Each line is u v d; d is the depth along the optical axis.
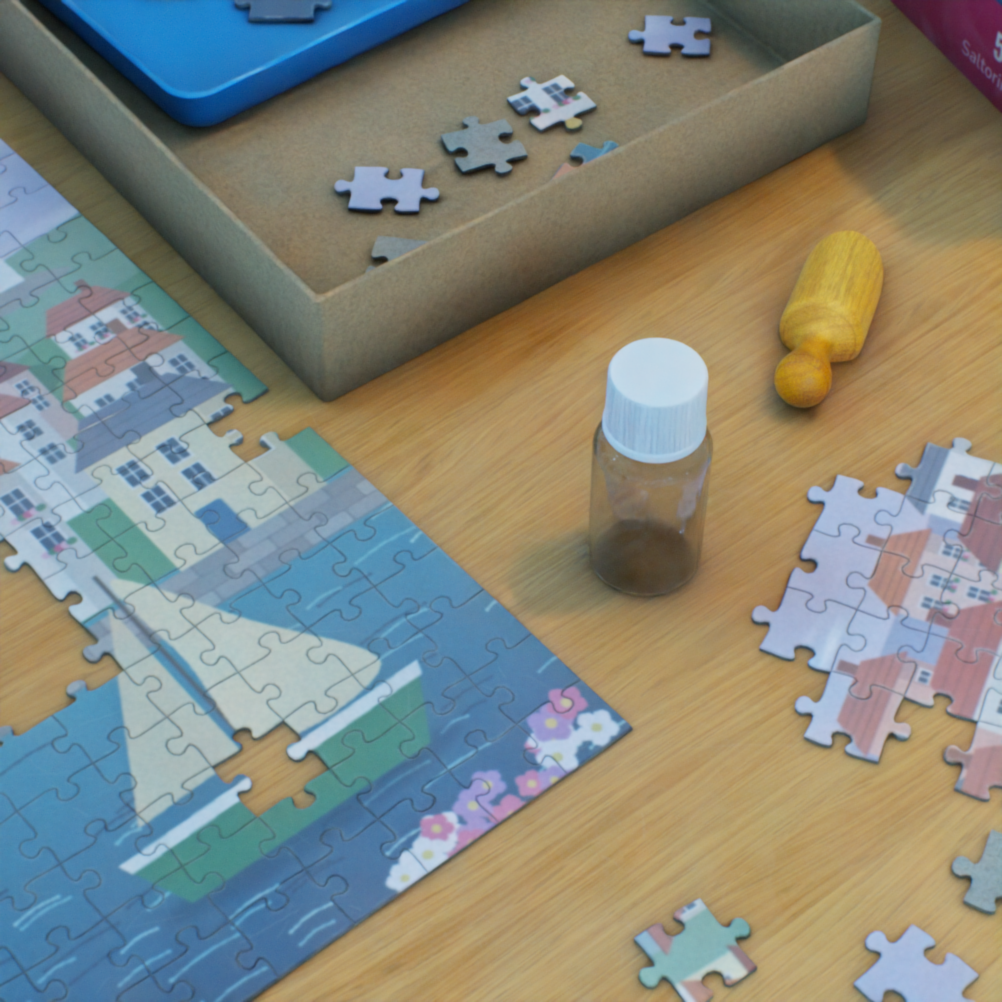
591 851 0.655
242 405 0.776
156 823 0.659
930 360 0.791
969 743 0.681
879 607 0.714
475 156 0.856
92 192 0.851
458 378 0.785
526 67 0.898
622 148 0.792
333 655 0.701
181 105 0.854
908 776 0.673
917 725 0.686
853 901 0.644
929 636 0.706
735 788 0.670
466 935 0.636
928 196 0.850
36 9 0.923
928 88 0.894
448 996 0.623
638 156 0.799
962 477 0.751
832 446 0.764
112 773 0.671
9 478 0.750
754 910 0.642
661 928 0.636
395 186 0.845
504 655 0.701
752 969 0.627
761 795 0.668
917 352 0.794
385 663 0.699
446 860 0.652
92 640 0.707
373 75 0.894
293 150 0.863
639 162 0.802
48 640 0.707
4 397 0.775
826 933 0.637
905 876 0.650
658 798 0.667
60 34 0.912
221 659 0.699
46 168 0.860
